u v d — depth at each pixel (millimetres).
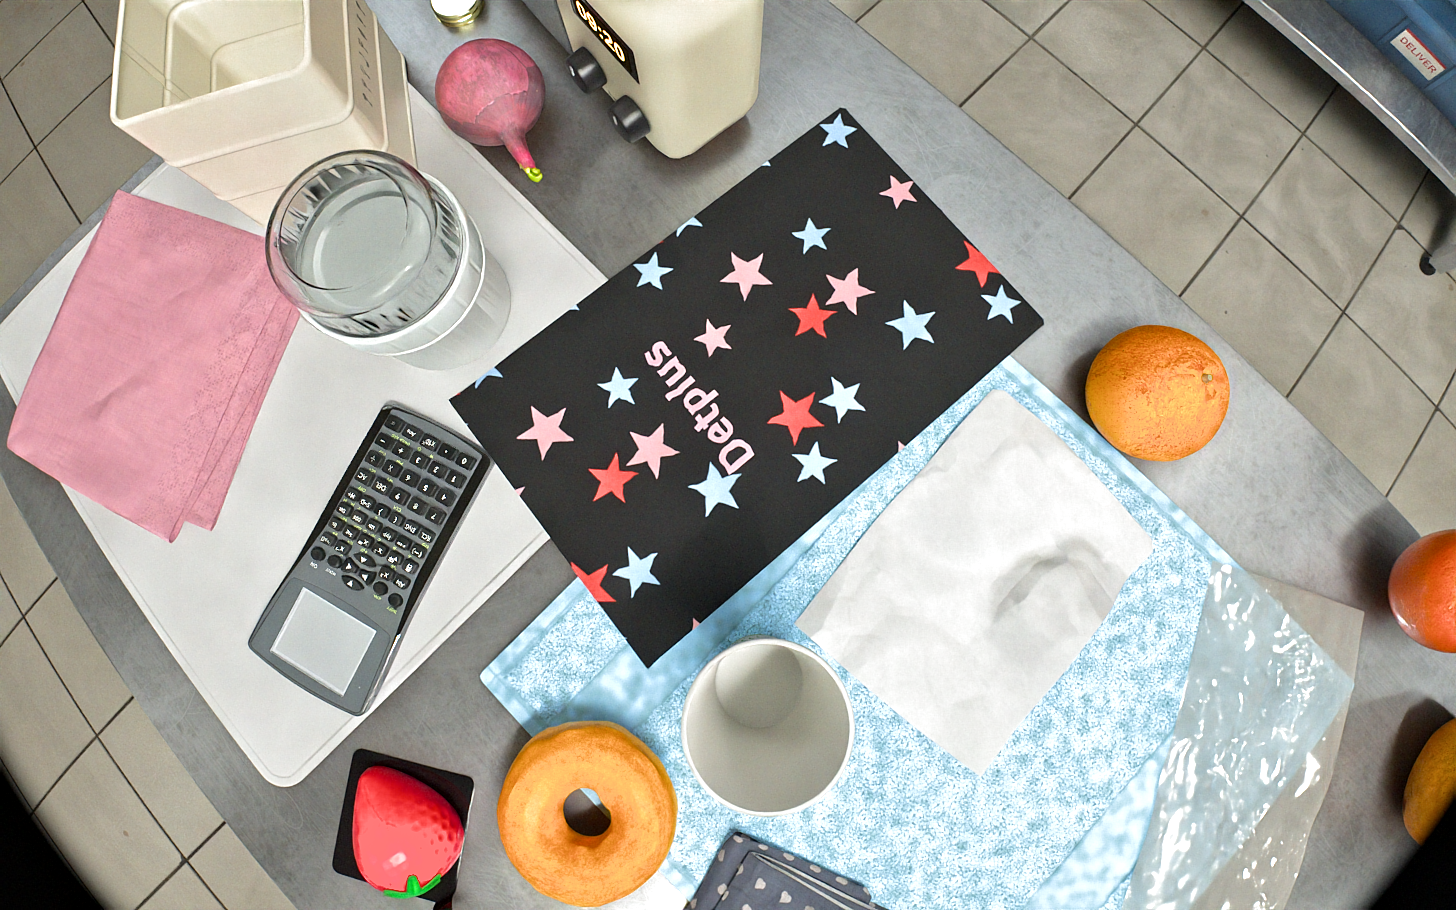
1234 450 474
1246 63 1587
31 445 457
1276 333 1430
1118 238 1476
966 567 450
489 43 470
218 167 422
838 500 459
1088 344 491
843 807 417
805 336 486
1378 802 414
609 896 374
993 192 518
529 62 482
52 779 1188
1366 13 1290
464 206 510
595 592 445
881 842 412
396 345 377
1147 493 463
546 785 387
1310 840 411
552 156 522
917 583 443
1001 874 407
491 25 549
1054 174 1509
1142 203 1496
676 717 429
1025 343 491
